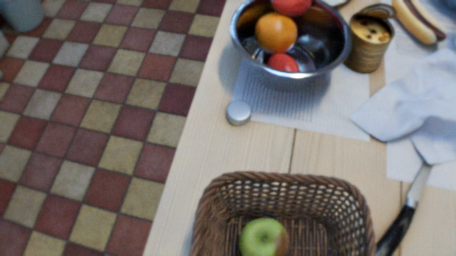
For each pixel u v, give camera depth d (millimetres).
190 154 569
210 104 617
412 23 672
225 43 689
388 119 574
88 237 1267
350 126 589
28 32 1833
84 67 1686
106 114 1543
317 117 599
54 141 1479
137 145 1463
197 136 585
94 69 1678
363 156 560
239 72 651
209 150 572
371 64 624
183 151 572
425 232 492
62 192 1359
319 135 582
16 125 1524
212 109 612
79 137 1486
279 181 445
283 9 578
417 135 573
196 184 543
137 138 1481
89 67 1685
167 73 1653
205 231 443
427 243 483
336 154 564
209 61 667
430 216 504
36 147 1465
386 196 524
